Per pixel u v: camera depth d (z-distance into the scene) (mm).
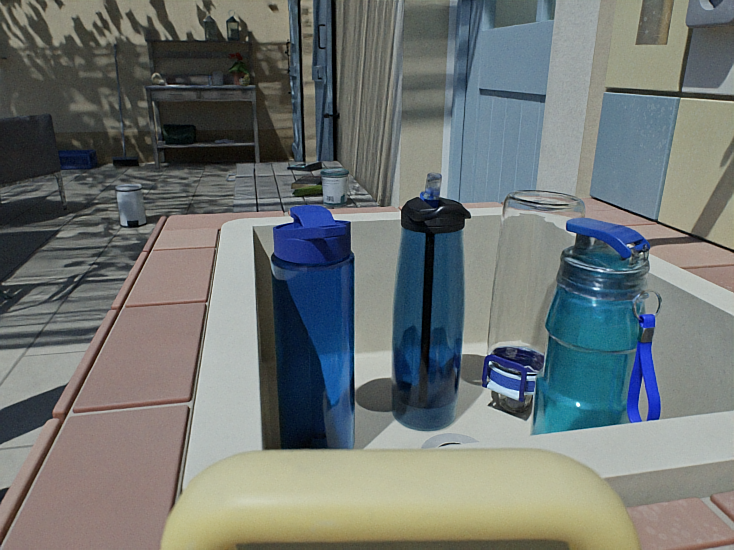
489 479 149
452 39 1873
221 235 618
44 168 4209
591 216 754
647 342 398
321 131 3564
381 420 608
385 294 720
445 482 148
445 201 540
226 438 281
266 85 6594
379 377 692
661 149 701
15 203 4658
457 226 524
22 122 3992
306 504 144
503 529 145
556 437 283
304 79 5185
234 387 326
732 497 262
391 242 698
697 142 644
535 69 1439
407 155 1975
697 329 462
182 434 306
